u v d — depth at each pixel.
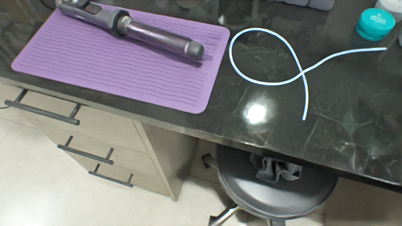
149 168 0.824
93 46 0.540
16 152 1.286
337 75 0.505
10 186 1.206
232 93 0.486
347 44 0.544
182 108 0.468
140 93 0.483
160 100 0.476
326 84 0.495
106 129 0.643
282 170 0.667
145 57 0.525
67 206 1.162
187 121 0.458
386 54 0.531
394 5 0.558
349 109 0.469
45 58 0.525
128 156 0.782
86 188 1.200
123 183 0.936
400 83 0.496
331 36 0.555
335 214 1.030
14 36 0.558
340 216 0.981
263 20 0.578
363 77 0.503
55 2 0.579
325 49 0.537
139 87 0.489
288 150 0.432
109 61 0.520
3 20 0.582
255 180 0.724
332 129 0.450
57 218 1.138
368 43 0.545
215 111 0.468
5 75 0.508
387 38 0.552
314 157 0.426
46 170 1.242
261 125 0.454
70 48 0.537
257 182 0.722
